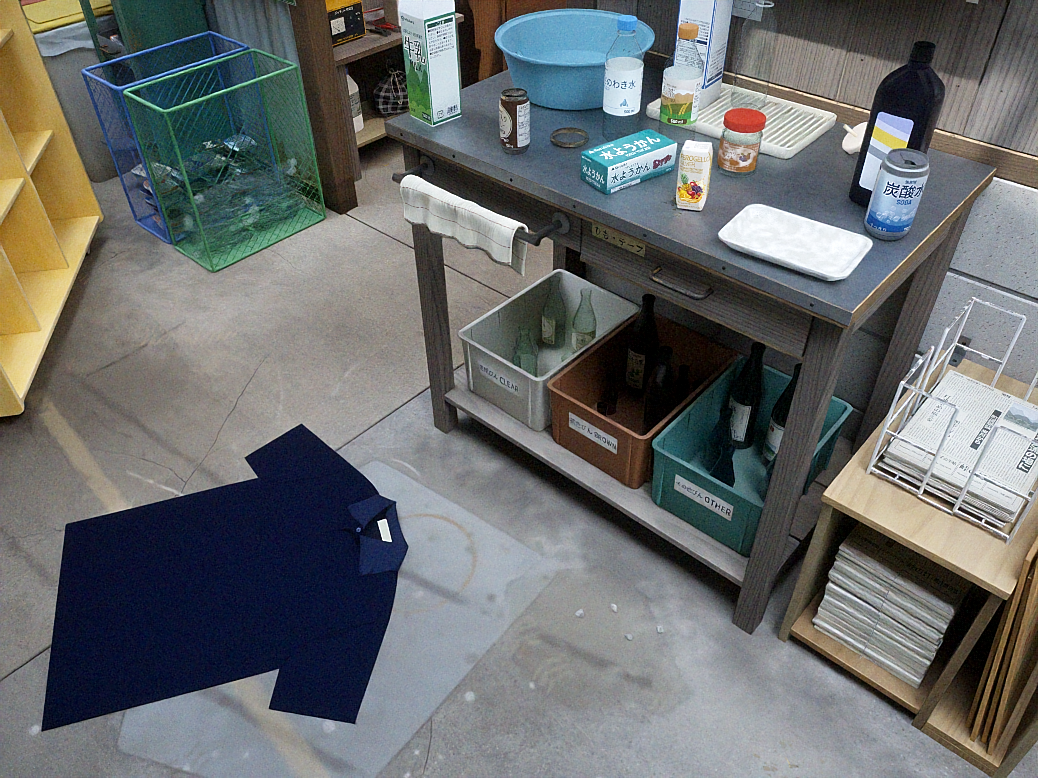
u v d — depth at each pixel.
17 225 2.453
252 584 1.778
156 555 1.839
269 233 2.864
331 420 2.165
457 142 1.517
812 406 1.270
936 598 1.390
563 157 1.466
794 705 1.562
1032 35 1.292
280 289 2.618
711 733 1.524
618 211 1.321
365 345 2.398
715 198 1.348
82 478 2.024
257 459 2.056
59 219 2.795
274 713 1.565
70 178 2.712
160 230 2.890
